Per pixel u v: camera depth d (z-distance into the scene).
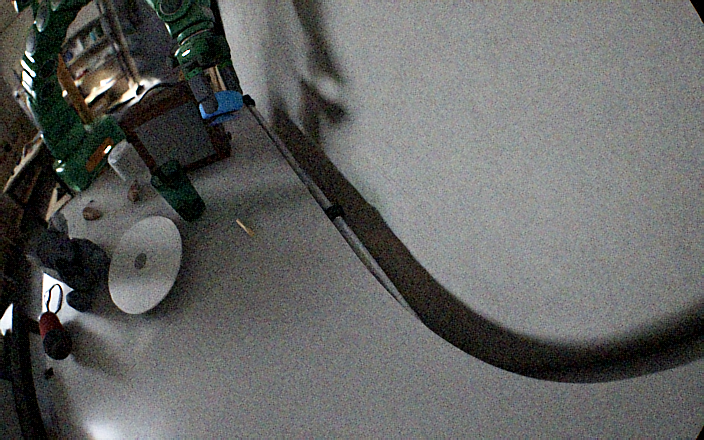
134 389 0.248
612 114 0.073
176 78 2.618
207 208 0.460
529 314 0.227
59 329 0.229
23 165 0.566
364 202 0.528
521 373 0.263
